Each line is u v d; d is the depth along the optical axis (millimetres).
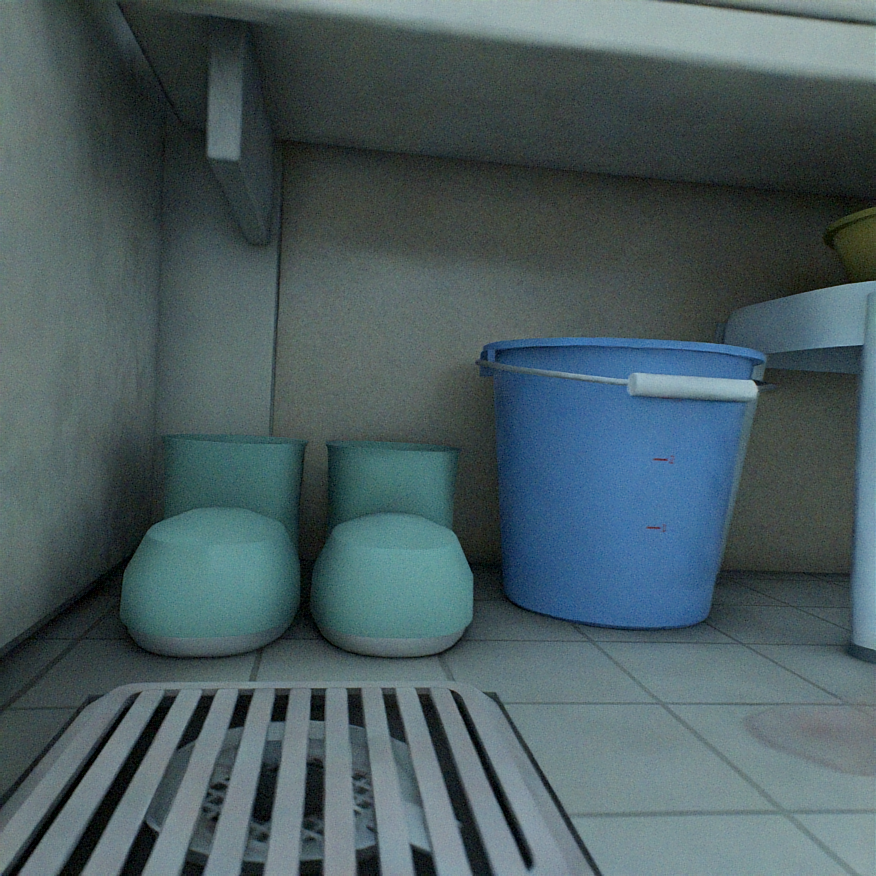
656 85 554
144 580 440
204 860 241
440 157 736
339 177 723
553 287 758
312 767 312
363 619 448
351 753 325
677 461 527
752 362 566
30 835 235
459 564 487
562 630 530
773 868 258
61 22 435
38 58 404
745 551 799
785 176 737
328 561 482
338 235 725
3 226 369
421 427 744
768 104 578
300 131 681
